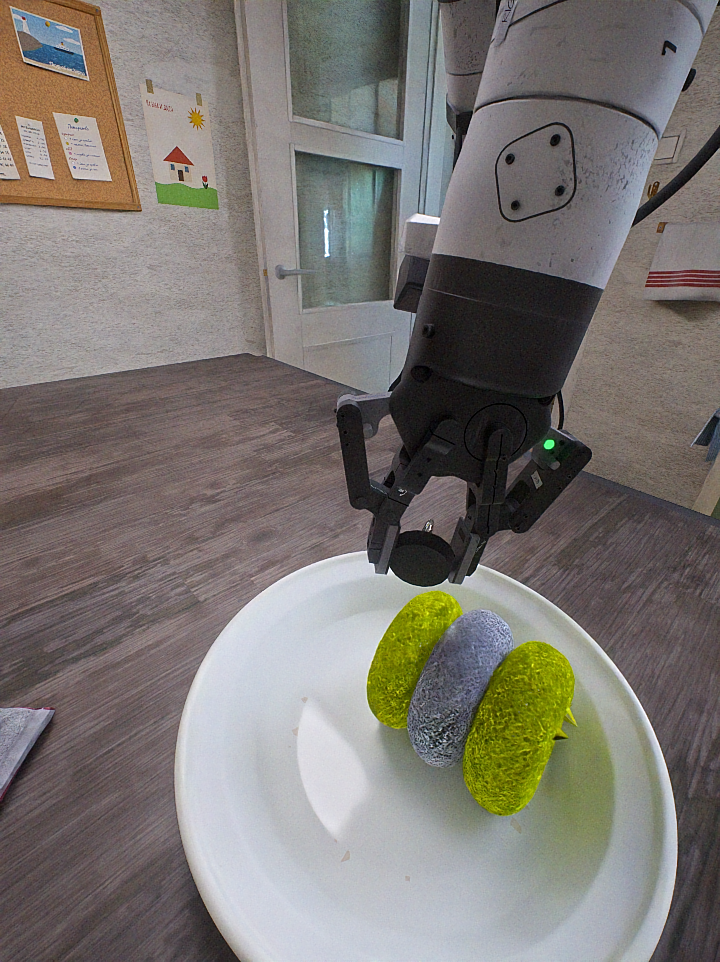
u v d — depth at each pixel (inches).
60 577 18.15
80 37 45.13
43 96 44.97
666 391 59.06
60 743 12.18
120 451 29.11
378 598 15.63
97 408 36.54
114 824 10.51
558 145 5.52
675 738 12.50
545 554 19.87
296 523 21.84
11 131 44.40
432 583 10.20
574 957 7.25
